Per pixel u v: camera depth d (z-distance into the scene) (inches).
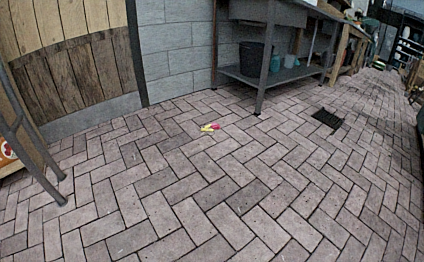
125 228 22.90
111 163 33.52
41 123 33.25
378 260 15.99
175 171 32.86
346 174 31.57
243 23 54.22
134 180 30.50
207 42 53.60
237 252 21.07
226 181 31.26
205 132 42.96
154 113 49.81
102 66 38.10
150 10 37.60
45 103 32.05
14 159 24.55
